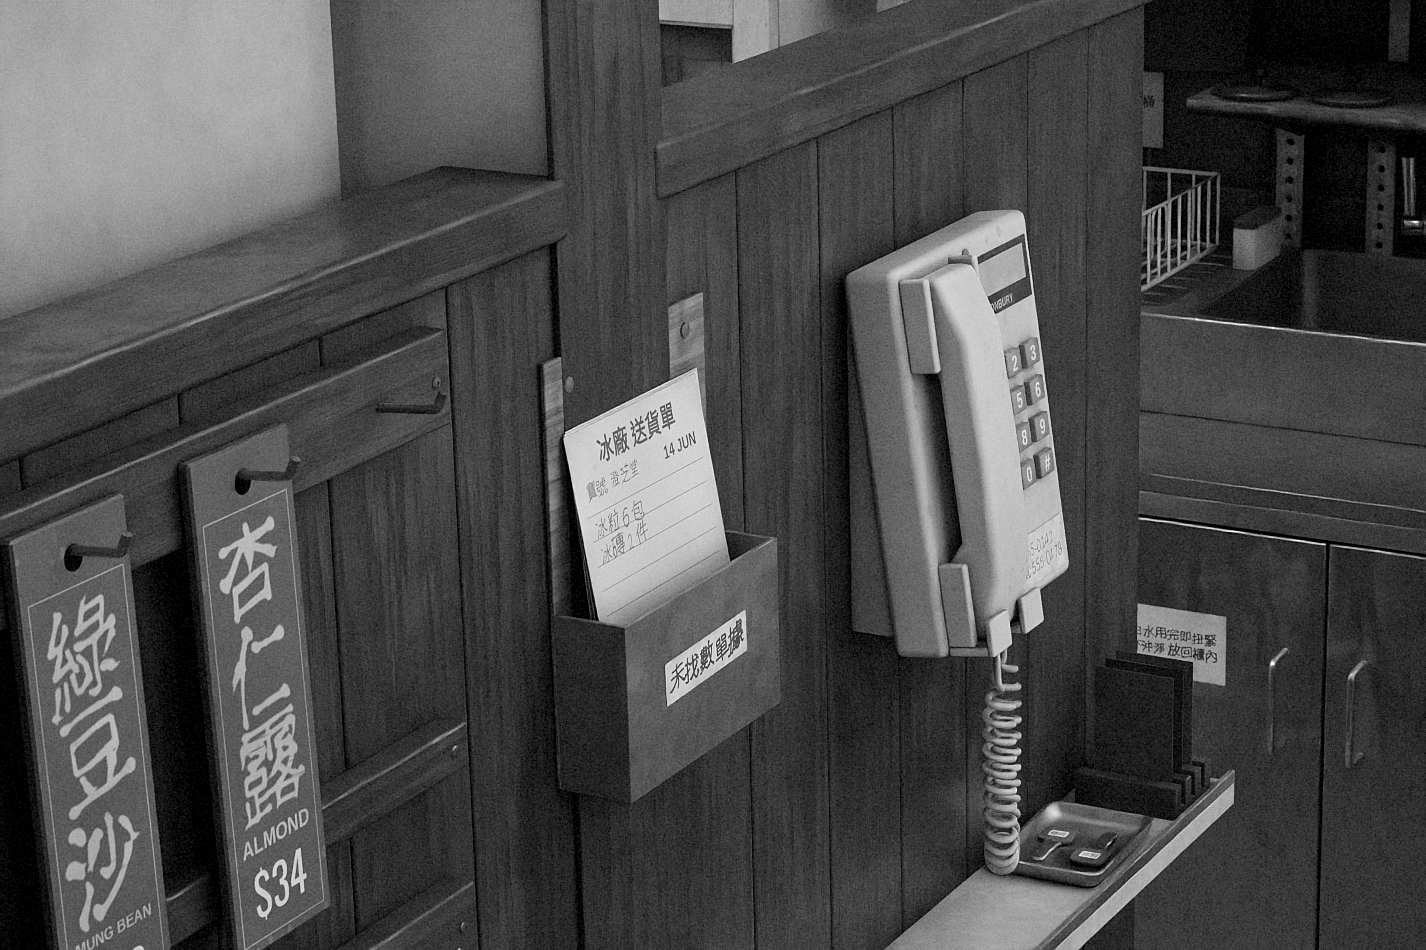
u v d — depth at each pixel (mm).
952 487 1914
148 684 1392
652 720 1670
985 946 2035
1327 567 3481
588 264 1640
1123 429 2260
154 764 1402
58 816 1312
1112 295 2216
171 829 1418
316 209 1599
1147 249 3777
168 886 1407
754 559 1741
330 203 1608
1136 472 2290
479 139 1632
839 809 1961
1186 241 3971
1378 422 3629
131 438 1363
